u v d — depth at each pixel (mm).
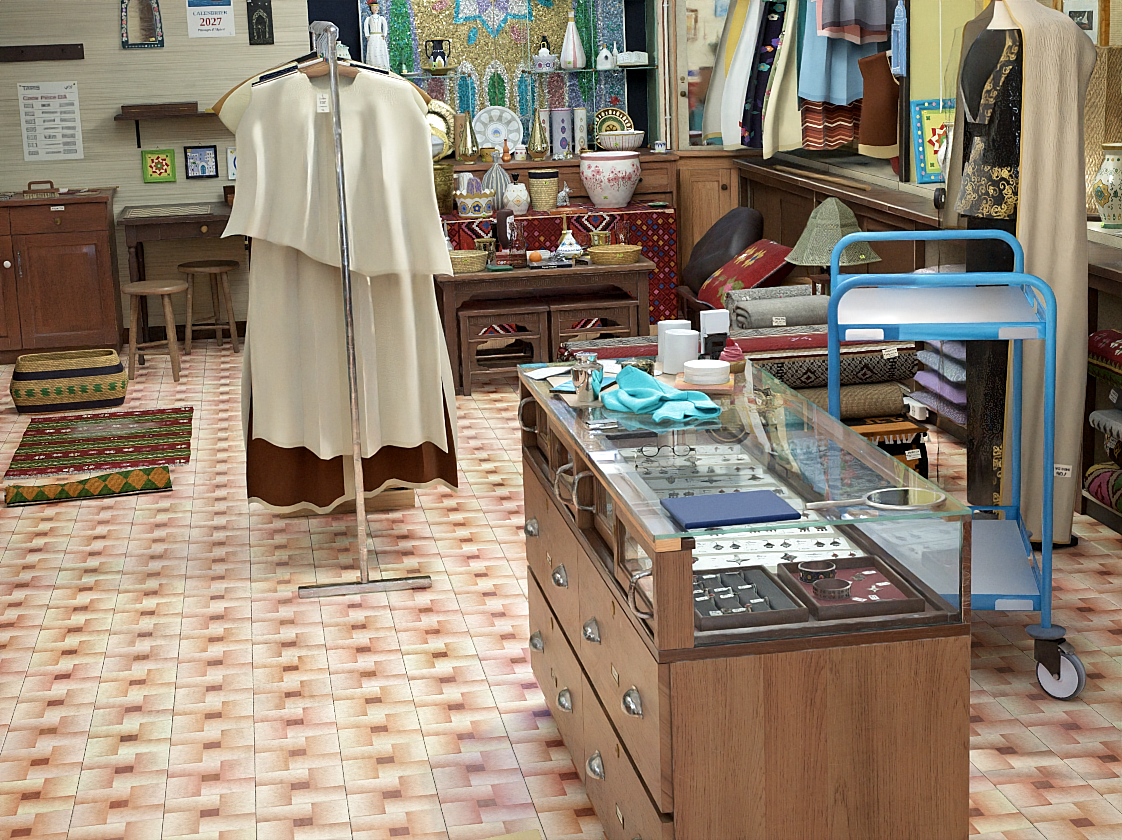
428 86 10485
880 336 4626
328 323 5717
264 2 9977
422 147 5535
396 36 10400
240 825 4109
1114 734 4431
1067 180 5594
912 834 3274
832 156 9745
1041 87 5540
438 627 5368
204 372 9356
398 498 6641
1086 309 5685
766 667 3166
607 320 9139
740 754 3190
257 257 5663
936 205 7576
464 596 5641
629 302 8560
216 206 9888
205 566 6049
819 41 8642
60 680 5054
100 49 9901
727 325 4540
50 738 4650
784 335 6610
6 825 4157
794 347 6479
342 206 5468
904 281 4516
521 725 4616
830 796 3233
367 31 10195
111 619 5553
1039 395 5726
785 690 3180
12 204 9535
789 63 9035
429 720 4671
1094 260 6027
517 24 10496
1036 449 5764
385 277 5724
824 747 3213
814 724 3201
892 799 3254
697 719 3164
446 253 5610
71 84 9911
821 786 3227
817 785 3225
